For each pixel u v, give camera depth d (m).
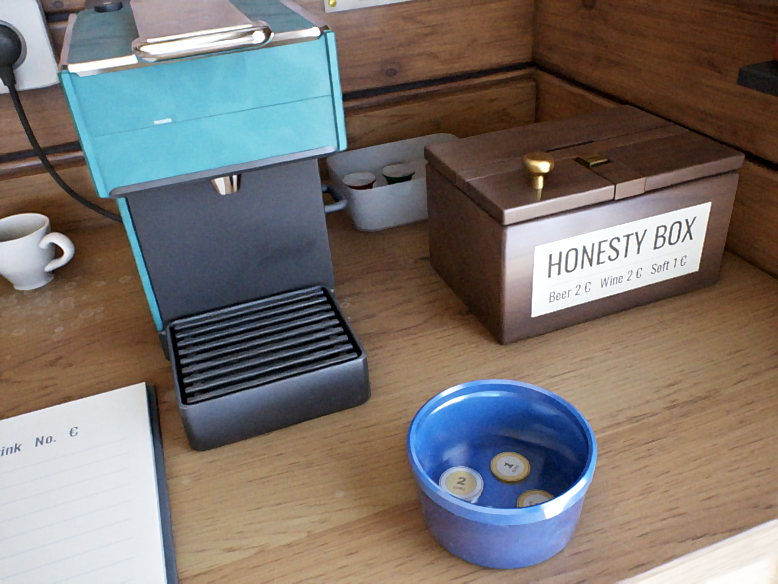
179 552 0.384
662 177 0.491
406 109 0.810
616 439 0.431
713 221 0.531
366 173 0.747
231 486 0.422
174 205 0.474
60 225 0.740
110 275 0.659
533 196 0.474
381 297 0.590
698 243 0.536
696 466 0.408
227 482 0.425
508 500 0.391
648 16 0.642
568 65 0.783
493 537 0.342
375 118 0.802
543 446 0.412
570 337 0.522
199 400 0.434
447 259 0.582
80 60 0.361
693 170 0.498
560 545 0.360
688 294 0.559
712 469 0.405
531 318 0.515
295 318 0.543
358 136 0.806
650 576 0.353
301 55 0.380
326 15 0.748
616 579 0.350
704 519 0.376
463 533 0.349
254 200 0.492
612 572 0.353
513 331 0.515
